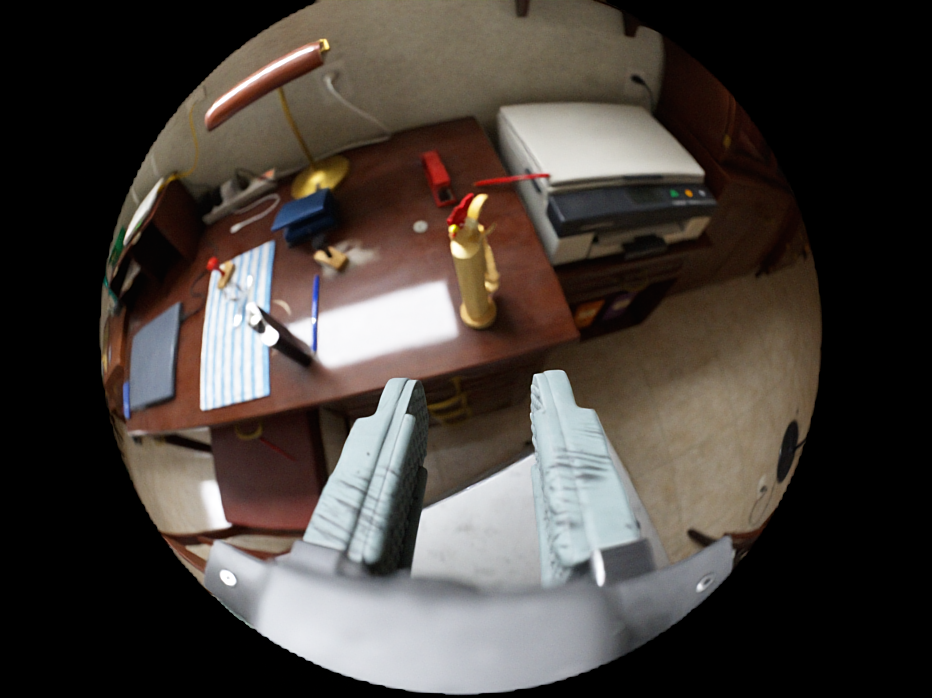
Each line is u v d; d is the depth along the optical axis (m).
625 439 1.074
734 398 1.051
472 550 0.371
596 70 0.573
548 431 0.080
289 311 0.513
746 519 0.785
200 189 0.602
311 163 0.582
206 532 0.498
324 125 0.615
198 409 0.461
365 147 0.664
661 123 0.684
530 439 1.117
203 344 0.508
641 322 1.137
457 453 1.123
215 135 0.481
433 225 0.547
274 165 0.664
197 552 0.928
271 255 0.563
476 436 1.140
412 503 0.087
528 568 0.353
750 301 1.204
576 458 0.069
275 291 0.533
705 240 0.653
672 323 1.216
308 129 0.608
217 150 0.528
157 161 0.386
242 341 0.498
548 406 0.089
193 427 0.451
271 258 0.560
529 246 0.513
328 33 0.370
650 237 0.592
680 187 0.533
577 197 0.532
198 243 0.630
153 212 0.405
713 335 1.172
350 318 0.495
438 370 0.452
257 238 0.594
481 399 0.822
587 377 1.178
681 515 0.914
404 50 0.483
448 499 0.402
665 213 0.530
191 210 0.587
